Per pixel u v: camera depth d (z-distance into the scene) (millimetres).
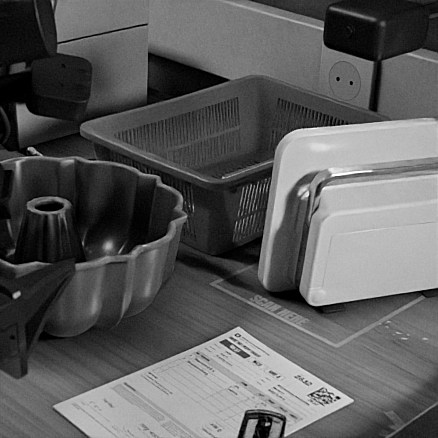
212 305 1104
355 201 1061
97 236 1185
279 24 1467
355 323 1086
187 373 988
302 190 1070
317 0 1473
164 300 1108
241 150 1462
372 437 918
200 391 963
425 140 1093
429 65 1323
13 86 876
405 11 1036
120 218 1178
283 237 1094
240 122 1450
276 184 1056
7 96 877
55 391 955
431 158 1082
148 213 1153
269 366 1005
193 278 1153
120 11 1497
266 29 1485
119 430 906
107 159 1258
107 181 1175
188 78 1637
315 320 1087
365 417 944
